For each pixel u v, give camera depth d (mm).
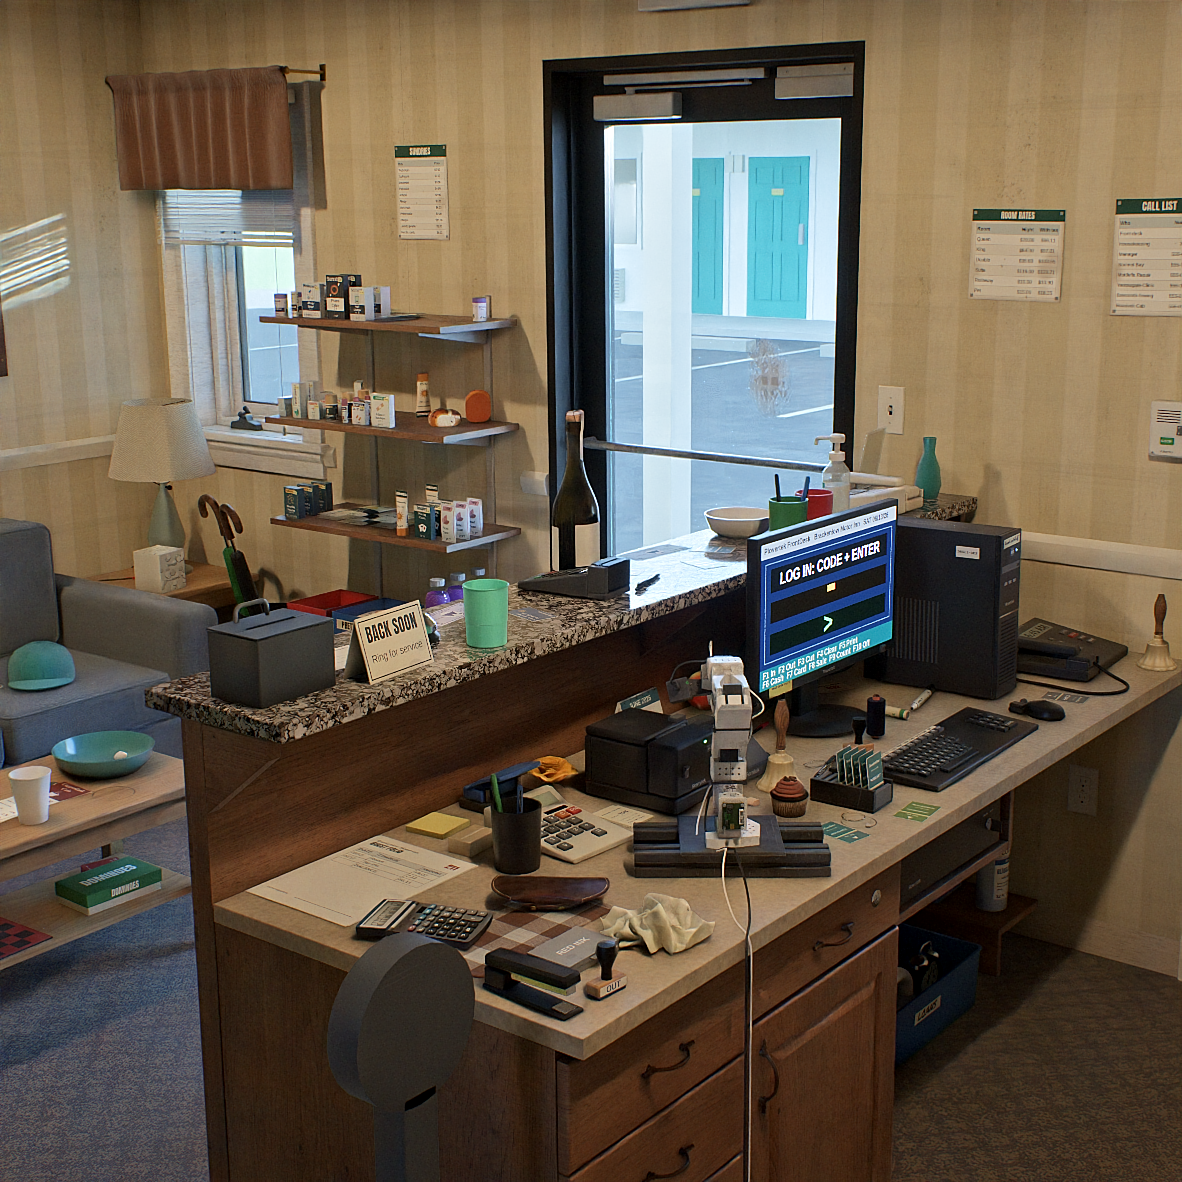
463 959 2065
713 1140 2532
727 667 2757
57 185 5457
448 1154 2392
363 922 2489
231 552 5411
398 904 2554
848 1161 2887
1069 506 3992
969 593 3545
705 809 2756
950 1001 3803
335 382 5385
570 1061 2230
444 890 2651
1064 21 3793
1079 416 3937
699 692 2827
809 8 4158
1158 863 4025
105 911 4101
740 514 3748
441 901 2612
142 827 4062
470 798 2983
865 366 4245
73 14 5423
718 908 2577
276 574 5725
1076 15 3775
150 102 5423
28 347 5453
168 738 5055
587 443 4872
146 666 5147
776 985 2616
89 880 4149
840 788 2975
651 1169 2410
